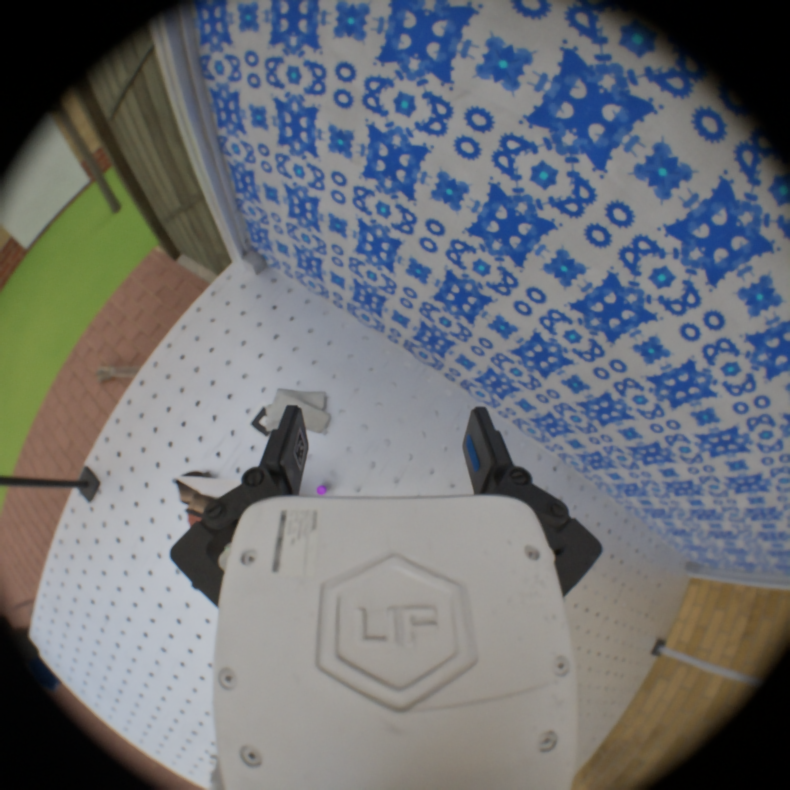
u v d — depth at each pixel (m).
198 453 0.490
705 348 0.203
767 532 0.282
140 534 0.423
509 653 0.054
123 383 1.241
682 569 0.631
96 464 0.429
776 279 0.103
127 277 1.363
